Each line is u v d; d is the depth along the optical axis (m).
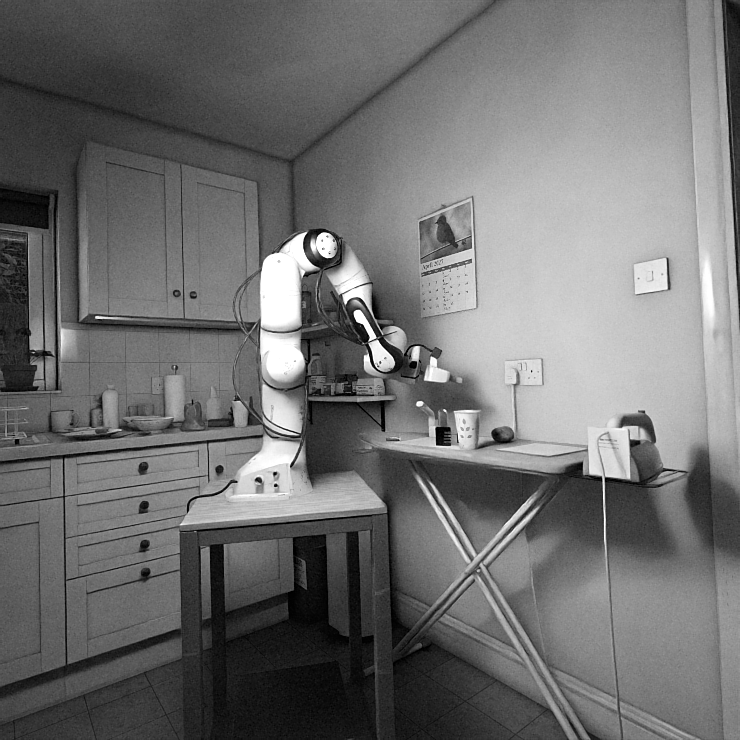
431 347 2.003
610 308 1.417
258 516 1.044
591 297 1.462
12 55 1.931
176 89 2.186
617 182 1.398
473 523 1.834
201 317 2.246
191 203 2.240
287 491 1.210
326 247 1.259
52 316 2.284
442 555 1.964
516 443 1.494
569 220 1.516
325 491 1.263
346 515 1.072
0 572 1.553
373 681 1.744
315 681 1.350
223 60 2.001
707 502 1.228
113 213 2.044
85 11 1.719
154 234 2.141
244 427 2.031
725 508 1.180
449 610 1.936
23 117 2.115
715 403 1.194
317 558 2.194
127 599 1.774
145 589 1.813
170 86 2.162
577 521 1.504
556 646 1.565
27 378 2.098
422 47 1.962
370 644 1.990
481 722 1.519
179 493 1.902
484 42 1.773
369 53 1.988
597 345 1.449
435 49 1.970
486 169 1.771
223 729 1.315
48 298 2.277
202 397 2.535
